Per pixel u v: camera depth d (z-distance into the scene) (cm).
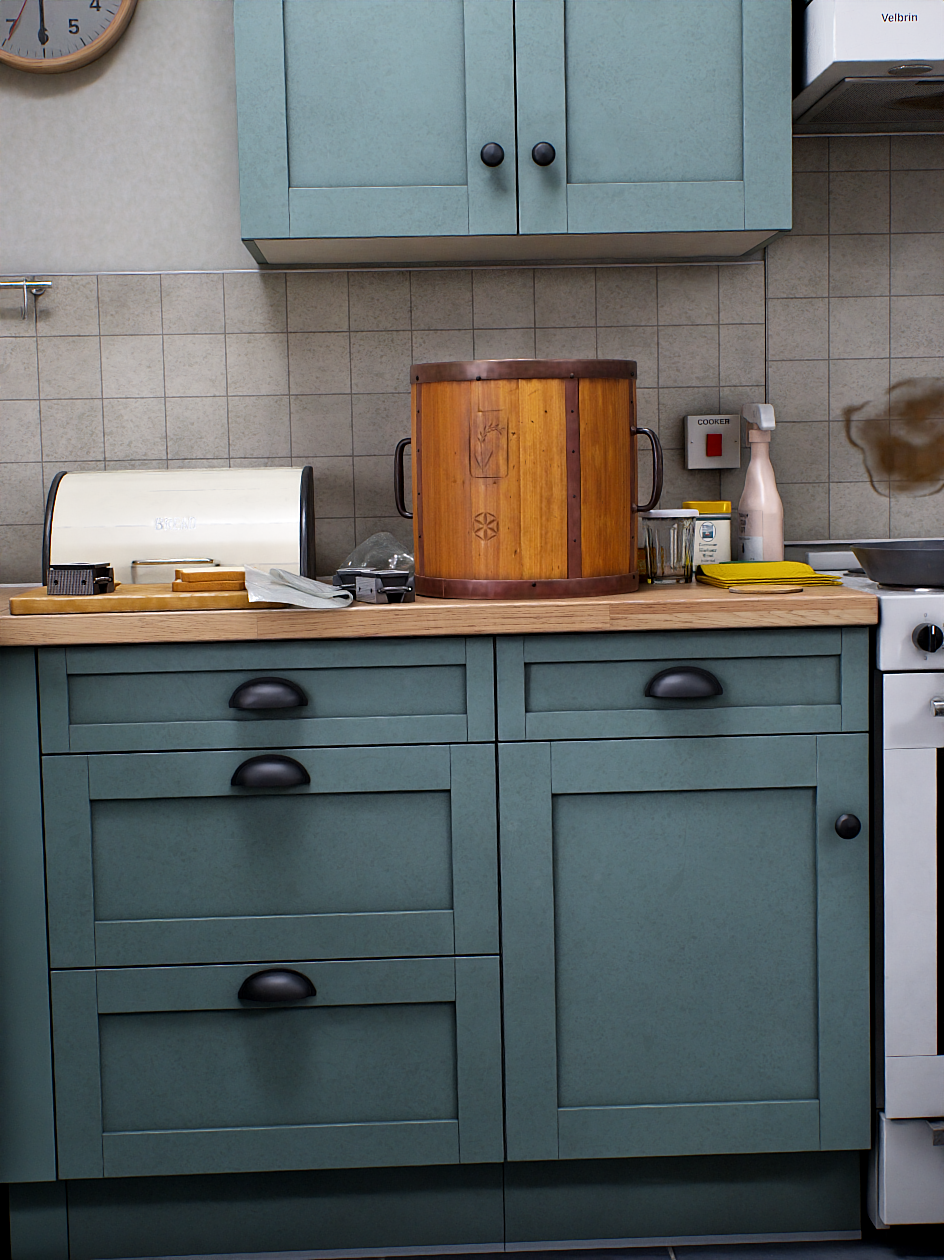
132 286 293.0
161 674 240.3
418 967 244.3
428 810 243.3
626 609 239.0
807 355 298.3
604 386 245.8
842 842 245.1
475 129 262.2
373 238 265.0
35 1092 243.6
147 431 295.1
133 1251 252.8
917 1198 248.9
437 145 263.0
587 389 244.0
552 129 262.7
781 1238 256.2
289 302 294.2
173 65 291.1
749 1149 248.4
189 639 237.0
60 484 271.3
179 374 294.5
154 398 294.7
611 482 247.8
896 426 299.9
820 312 297.8
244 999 243.7
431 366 247.5
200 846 242.5
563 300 295.9
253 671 240.7
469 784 242.4
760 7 262.4
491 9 260.9
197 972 243.1
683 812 244.7
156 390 294.6
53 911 241.6
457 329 295.7
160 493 269.2
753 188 264.6
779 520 286.2
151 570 263.2
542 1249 254.9
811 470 300.0
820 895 245.7
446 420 246.3
